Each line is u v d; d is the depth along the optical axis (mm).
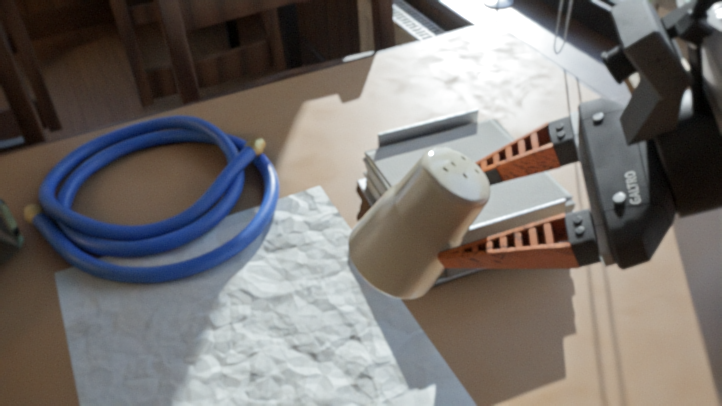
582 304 644
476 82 958
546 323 629
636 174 338
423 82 963
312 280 679
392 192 389
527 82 954
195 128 849
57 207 727
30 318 654
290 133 878
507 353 604
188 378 595
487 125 787
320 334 627
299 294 666
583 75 1234
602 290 657
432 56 1020
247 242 710
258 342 623
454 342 616
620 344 608
